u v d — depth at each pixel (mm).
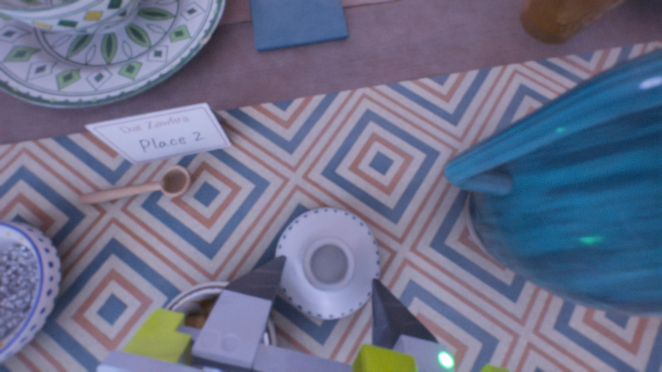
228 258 214
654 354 201
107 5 210
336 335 201
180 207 223
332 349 199
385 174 233
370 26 276
